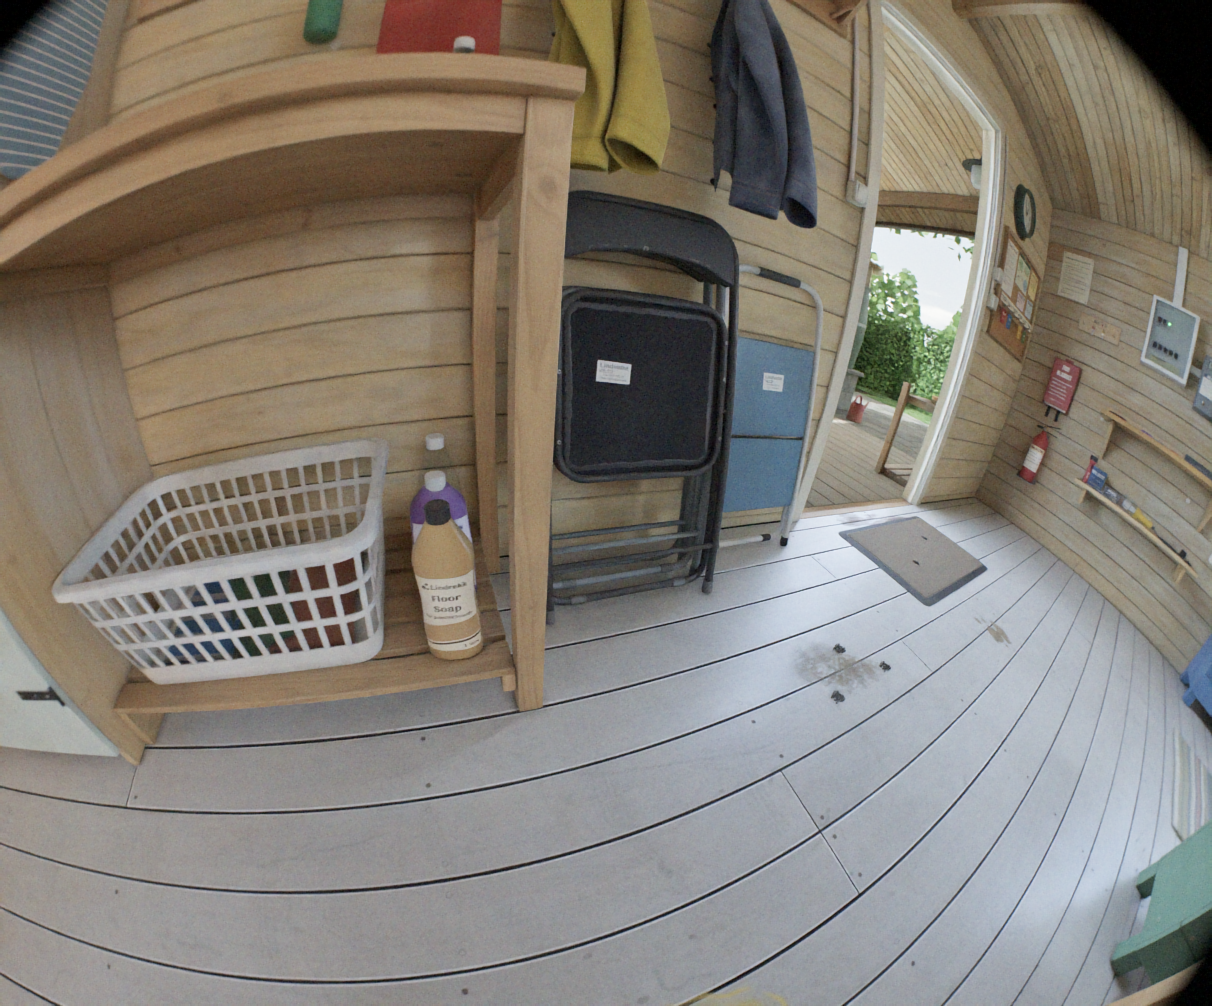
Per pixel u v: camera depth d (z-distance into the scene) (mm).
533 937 400
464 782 590
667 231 628
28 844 215
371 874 443
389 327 696
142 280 432
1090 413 1055
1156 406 619
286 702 546
